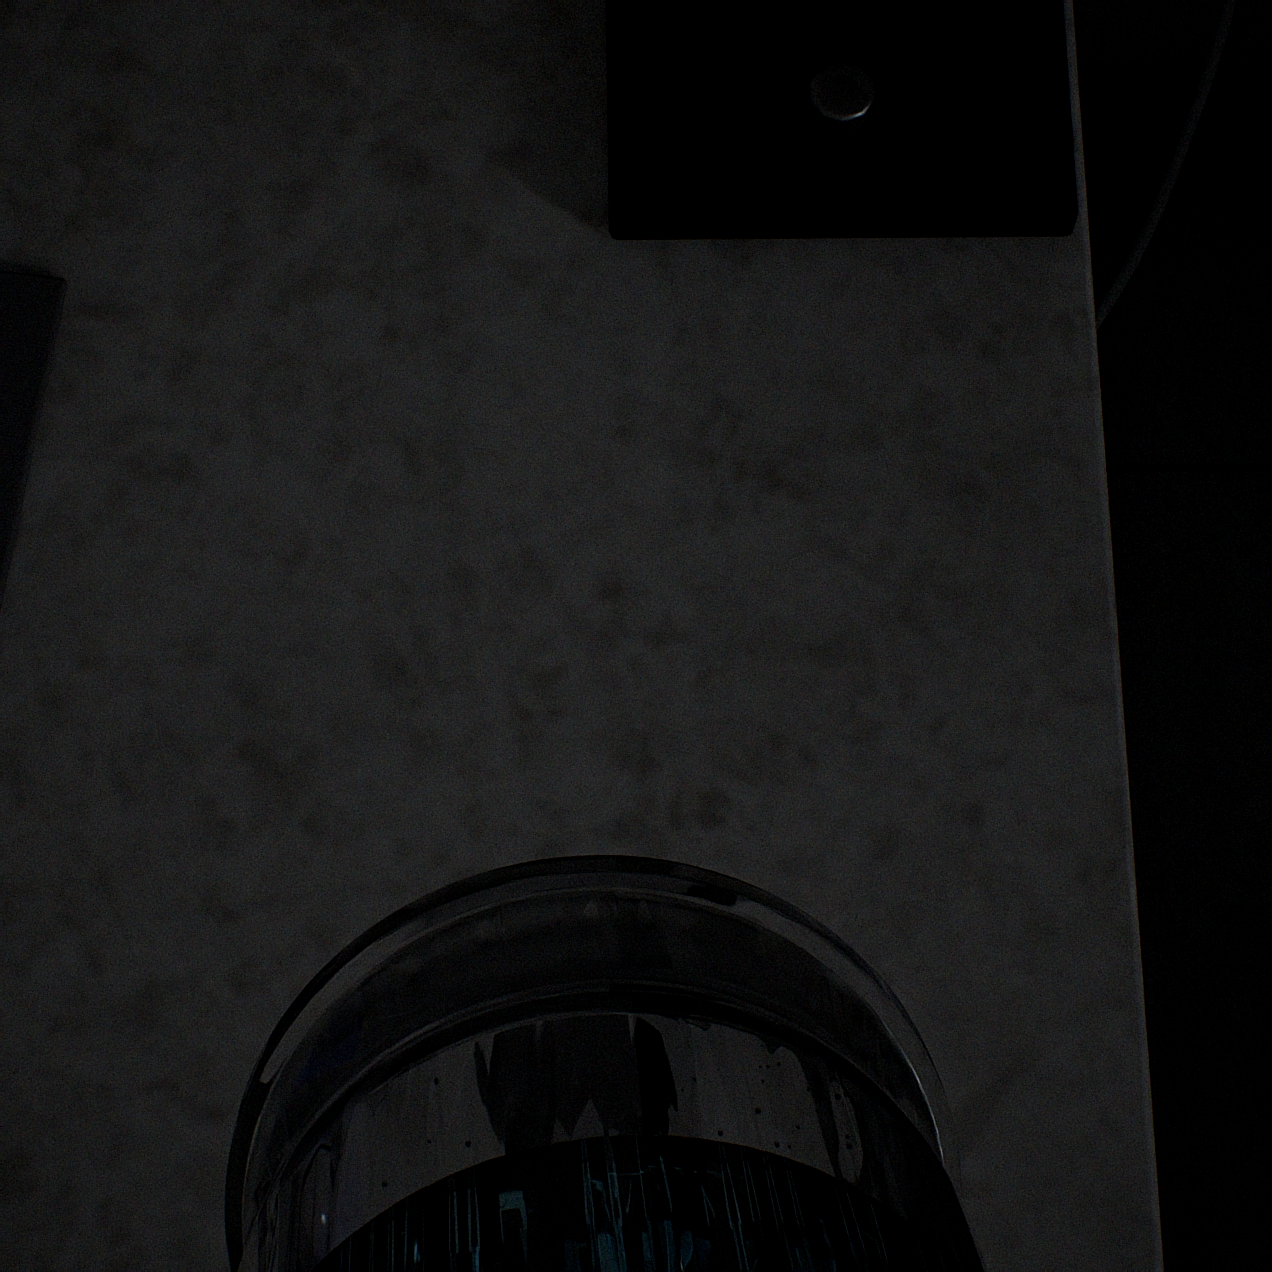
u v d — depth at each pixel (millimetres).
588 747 362
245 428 375
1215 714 1157
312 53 392
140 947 353
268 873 356
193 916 355
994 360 379
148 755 361
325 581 368
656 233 381
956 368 378
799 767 361
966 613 368
